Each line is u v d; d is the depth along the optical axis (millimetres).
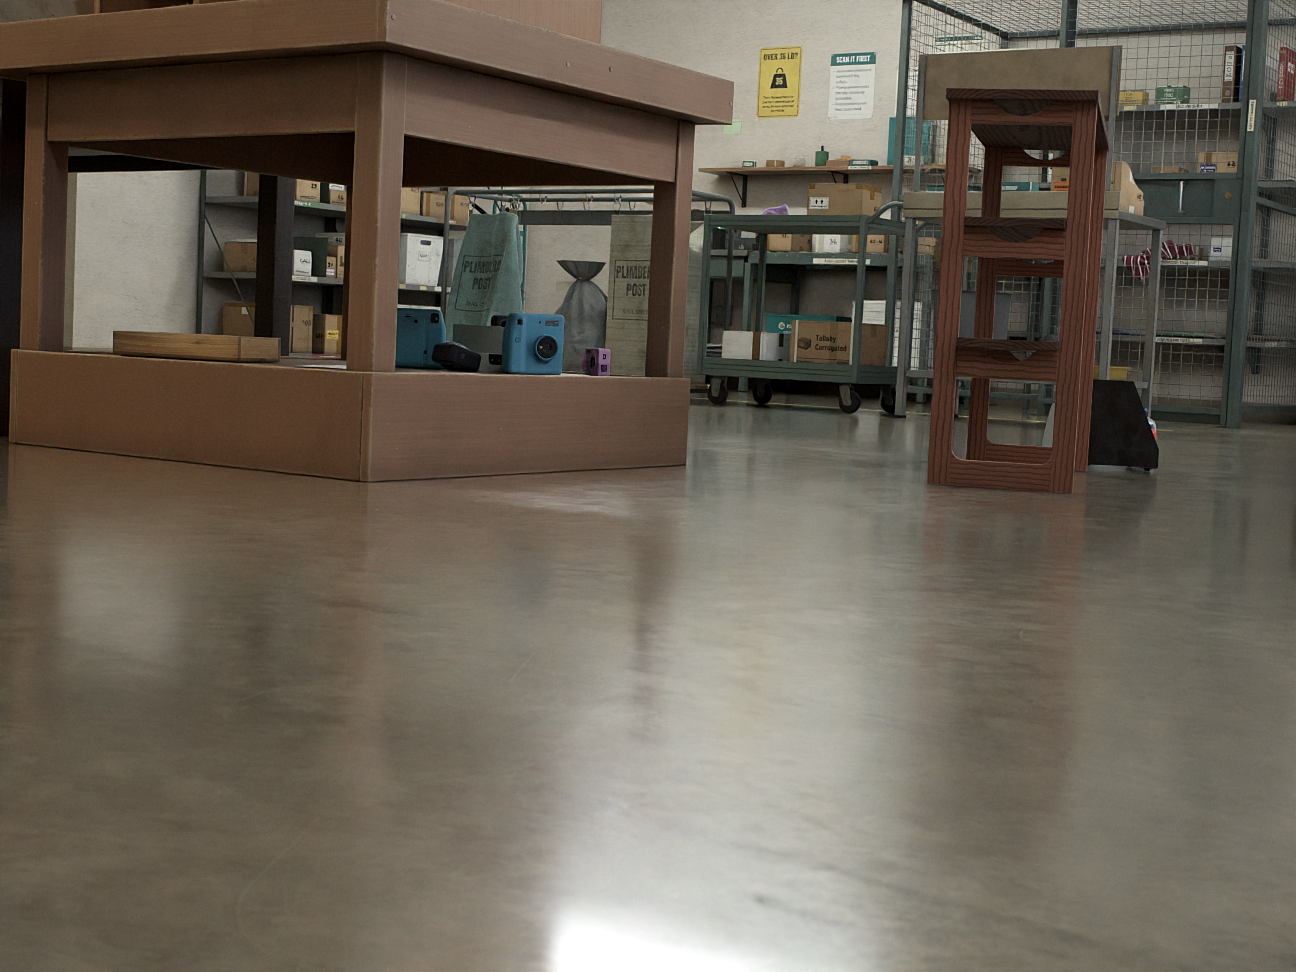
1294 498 3885
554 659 1514
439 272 10989
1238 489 4090
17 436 3683
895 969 791
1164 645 1747
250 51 3201
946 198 3727
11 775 1047
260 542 2222
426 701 1317
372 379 3150
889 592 2040
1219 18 9517
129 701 1266
